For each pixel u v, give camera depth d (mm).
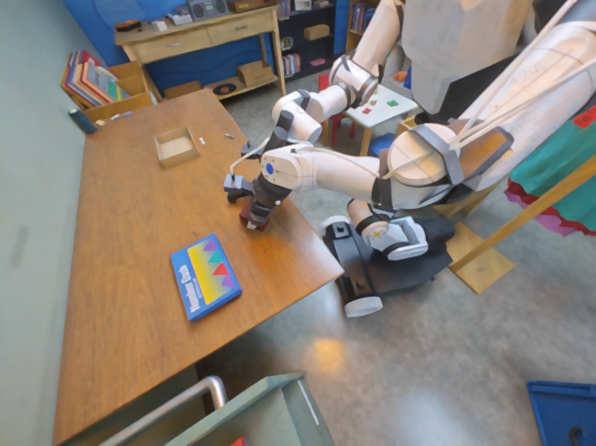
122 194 804
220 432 342
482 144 232
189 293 517
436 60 407
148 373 464
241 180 521
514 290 1206
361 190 328
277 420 345
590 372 979
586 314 1112
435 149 236
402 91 2537
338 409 972
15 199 579
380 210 787
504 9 295
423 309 1186
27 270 522
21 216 572
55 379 469
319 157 372
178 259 574
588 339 1051
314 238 628
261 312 519
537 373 991
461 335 1101
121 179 856
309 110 577
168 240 665
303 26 2773
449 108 458
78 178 875
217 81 2733
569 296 1167
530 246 1348
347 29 2810
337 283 1307
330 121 2352
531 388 953
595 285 1189
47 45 1171
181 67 2462
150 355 484
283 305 525
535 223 1439
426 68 442
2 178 573
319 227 1554
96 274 615
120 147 992
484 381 989
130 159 931
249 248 626
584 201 705
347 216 1592
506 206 1535
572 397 797
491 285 1231
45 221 634
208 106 1161
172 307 543
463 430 903
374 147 1601
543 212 853
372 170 297
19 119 728
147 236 680
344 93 592
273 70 2971
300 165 371
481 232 1431
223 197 754
